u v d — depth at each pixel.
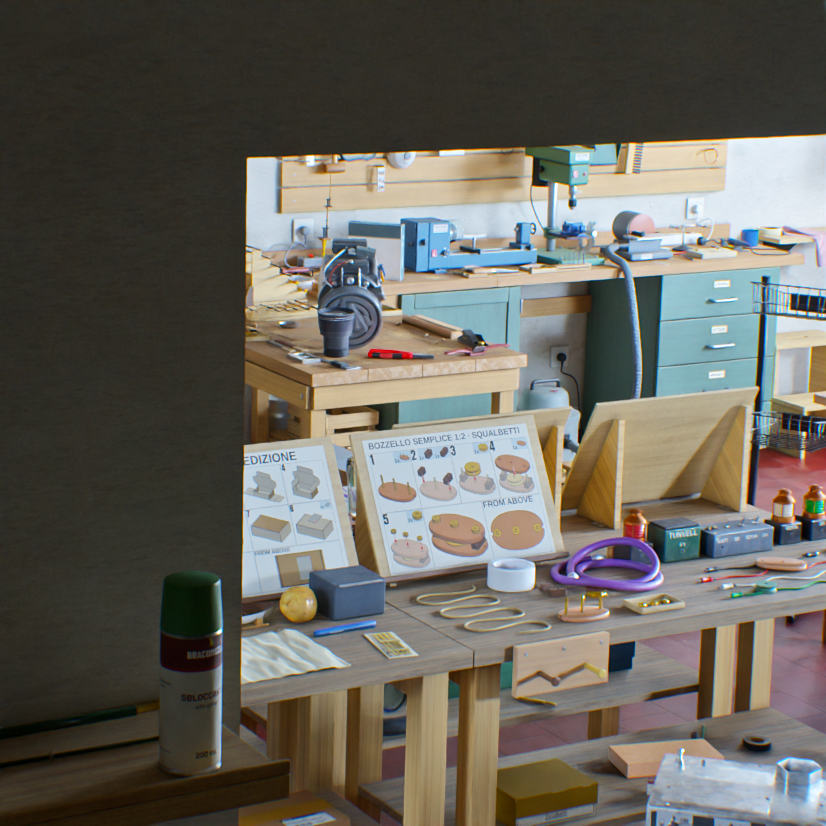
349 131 2.143
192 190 2.074
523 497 5.112
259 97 2.089
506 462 5.116
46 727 2.049
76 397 2.058
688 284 8.974
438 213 8.918
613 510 5.399
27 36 1.968
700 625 4.798
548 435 5.306
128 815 1.919
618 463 5.370
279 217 8.571
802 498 8.917
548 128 2.254
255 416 8.617
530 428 5.172
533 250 8.774
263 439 8.637
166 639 1.959
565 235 8.793
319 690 4.353
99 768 1.994
